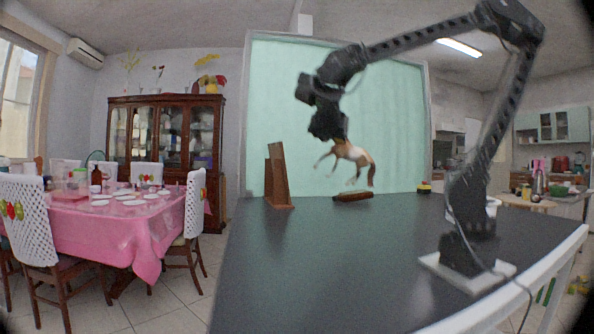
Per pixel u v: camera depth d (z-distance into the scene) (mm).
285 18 2544
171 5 2067
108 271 1466
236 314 261
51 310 780
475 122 4585
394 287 321
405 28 2471
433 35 364
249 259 445
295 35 1166
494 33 319
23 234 592
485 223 295
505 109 293
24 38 1337
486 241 292
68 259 816
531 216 560
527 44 252
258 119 1180
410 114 1356
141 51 3117
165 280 1560
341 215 823
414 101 1355
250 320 251
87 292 1102
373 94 1301
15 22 1089
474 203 310
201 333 1037
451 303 246
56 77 2034
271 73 1187
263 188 1193
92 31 2186
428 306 253
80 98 2640
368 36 2846
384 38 2835
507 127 292
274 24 2694
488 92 4086
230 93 3376
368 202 1054
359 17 2398
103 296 1127
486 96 4162
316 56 1236
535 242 360
